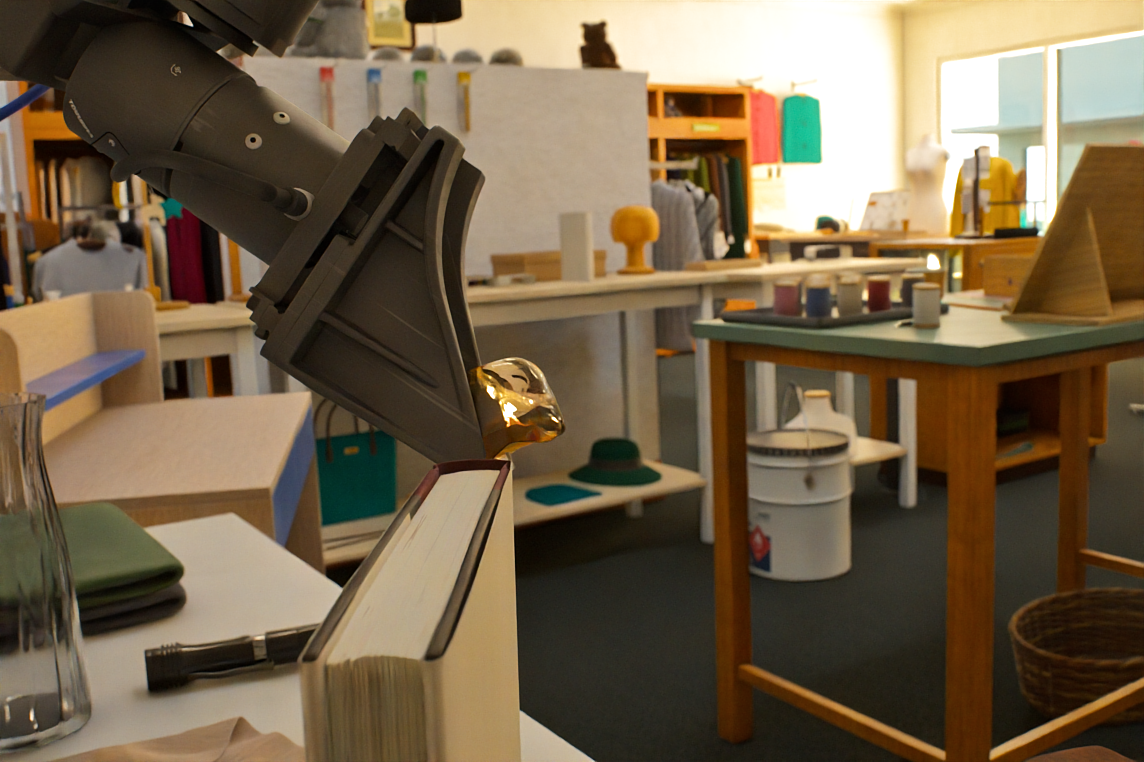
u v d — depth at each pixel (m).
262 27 0.412
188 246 4.980
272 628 0.833
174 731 0.664
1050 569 3.309
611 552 3.695
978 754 1.802
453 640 0.209
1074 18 9.473
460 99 3.709
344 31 3.634
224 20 0.414
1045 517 3.856
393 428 0.398
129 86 0.402
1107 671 2.253
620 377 4.198
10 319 1.759
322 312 0.382
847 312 2.089
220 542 1.074
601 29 4.143
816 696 2.130
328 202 0.394
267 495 1.507
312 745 0.202
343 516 3.370
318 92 3.472
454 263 0.461
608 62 4.178
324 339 0.399
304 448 2.117
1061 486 2.937
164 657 0.720
